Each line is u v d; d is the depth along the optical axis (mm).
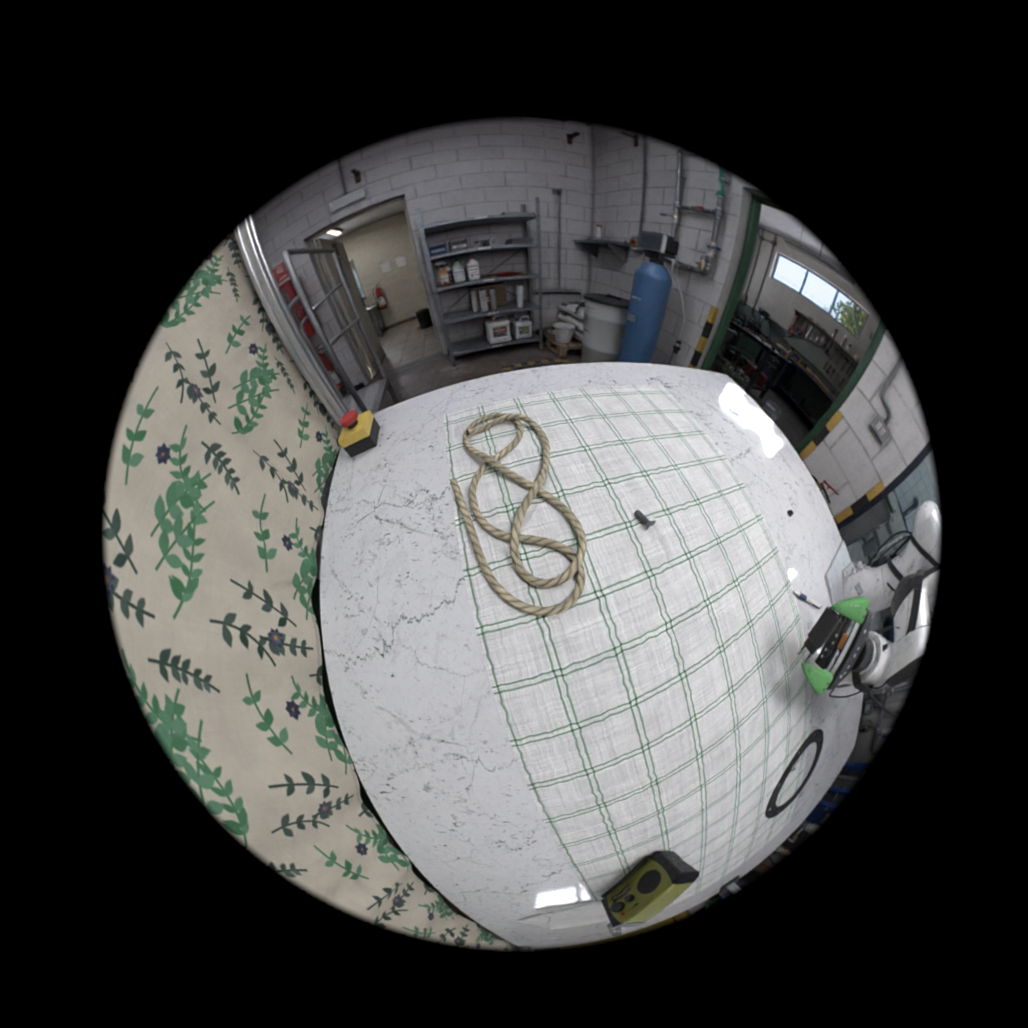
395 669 237
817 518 279
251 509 175
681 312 927
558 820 139
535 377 458
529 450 359
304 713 157
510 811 150
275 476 220
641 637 240
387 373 2114
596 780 166
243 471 154
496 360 1961
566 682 226
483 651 245
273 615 178
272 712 110
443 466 358
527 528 305
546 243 1080
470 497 316
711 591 252
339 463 391
